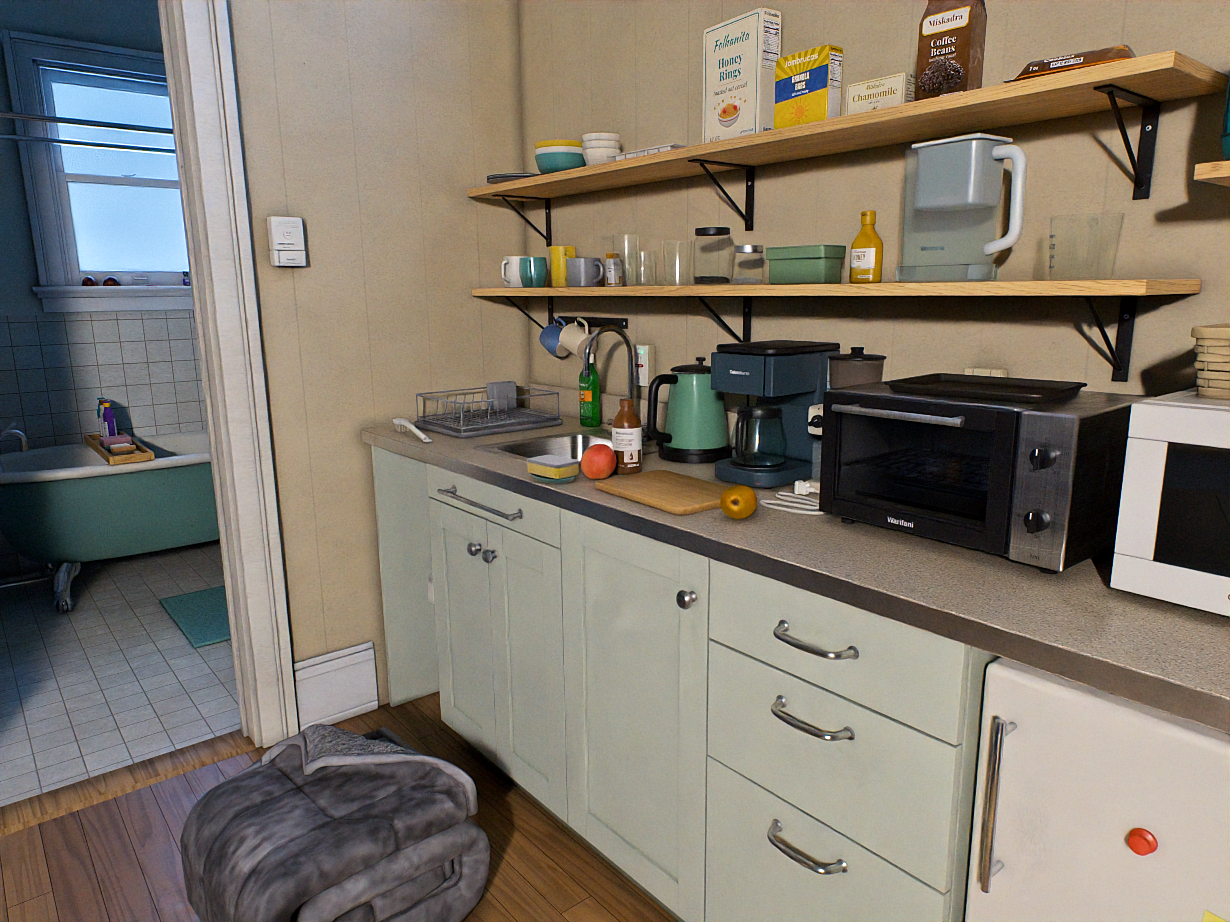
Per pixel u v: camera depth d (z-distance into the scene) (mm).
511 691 2032
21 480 3301
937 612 1055
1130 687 889
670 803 1599
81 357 3966
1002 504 1177
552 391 2509
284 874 1463
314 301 2332
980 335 1594
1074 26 1397
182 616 3373
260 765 1795
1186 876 915
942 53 1430
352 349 2423
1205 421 972
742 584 1355
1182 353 1341
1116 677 898
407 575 2608
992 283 1328
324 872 1487
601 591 1680
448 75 2485
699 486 1646
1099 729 965
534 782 1990
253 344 2214
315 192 2289
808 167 1844
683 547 1415
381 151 2390
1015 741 1047
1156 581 1036
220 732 2507
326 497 2440
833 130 1519
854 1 1702
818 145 1679
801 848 1335
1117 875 972
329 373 2390
